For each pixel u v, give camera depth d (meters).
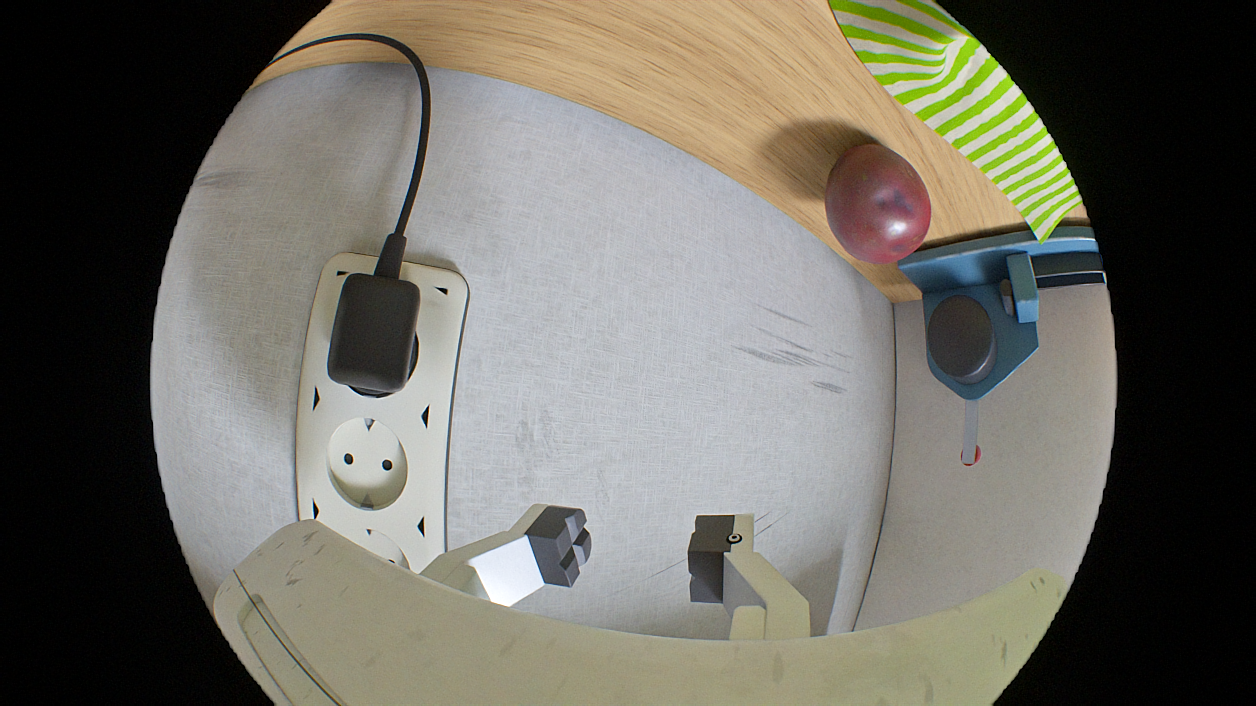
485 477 0.162
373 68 0.116
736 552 0.074
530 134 0.176
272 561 0.052
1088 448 0.123
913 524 0.360
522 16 0.102
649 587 0.206
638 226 0.212
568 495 0.183
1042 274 0.142
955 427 0.335
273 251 0.103
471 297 0.161
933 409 0.367
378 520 0.125
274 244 0.103
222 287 0.083
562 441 0.183
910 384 0.402
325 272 0.115
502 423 0.168
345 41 0.073
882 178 0.138
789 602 0.055
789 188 0.232
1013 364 0.204
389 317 0.110
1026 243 0.143
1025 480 0.225
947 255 0.223
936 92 0.089
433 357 0.143
